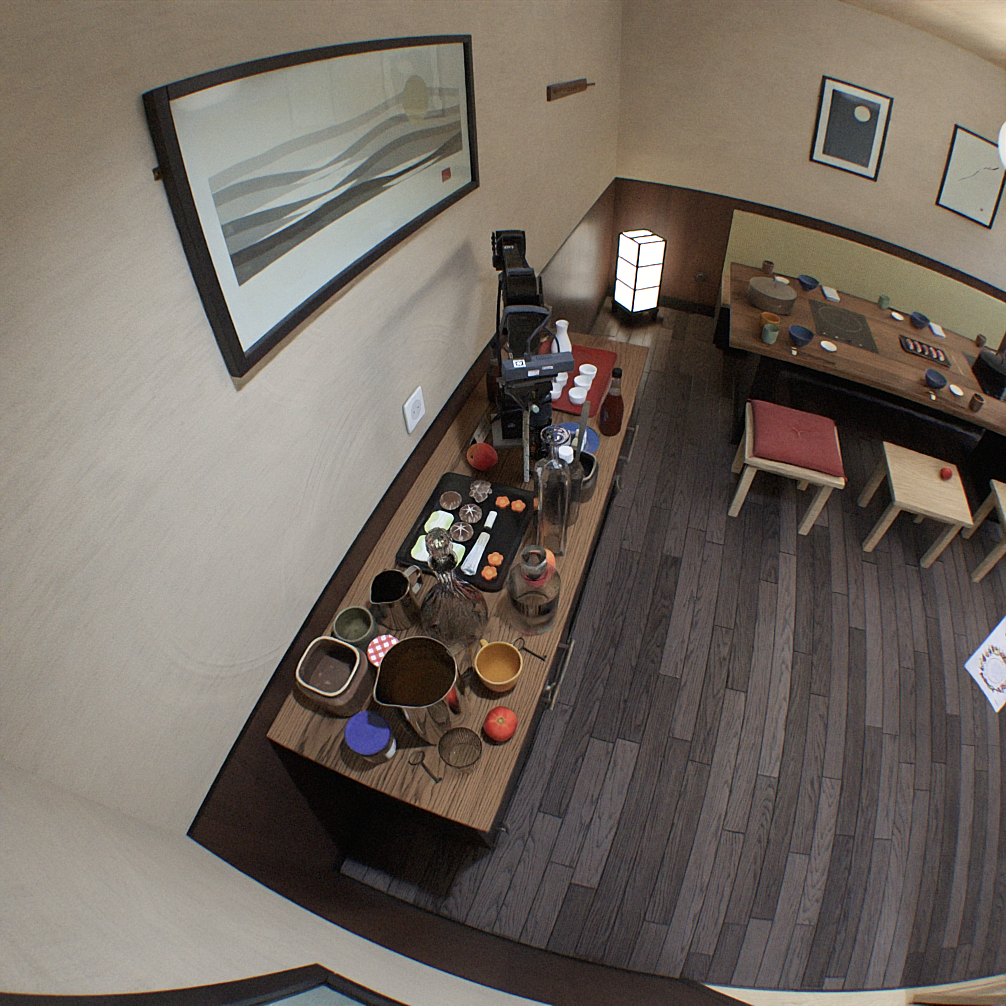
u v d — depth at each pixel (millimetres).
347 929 657
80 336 433
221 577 766
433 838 1534
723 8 1929
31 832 279
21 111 248
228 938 358
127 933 238
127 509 561
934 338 2239
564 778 1662
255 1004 226
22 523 412
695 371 3118
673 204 3053
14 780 358
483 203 1325
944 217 2269
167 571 650
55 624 470
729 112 2441
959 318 2643
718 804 1556
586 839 1518
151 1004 144
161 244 496
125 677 591
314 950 462
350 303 915
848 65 1881
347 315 918
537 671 1048
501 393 1338
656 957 1229
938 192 2168
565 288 2469
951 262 2451
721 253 3185
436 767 923
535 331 880
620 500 2456
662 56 2311
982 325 2577
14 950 118
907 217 2409
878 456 2617
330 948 502
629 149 2866
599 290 3402
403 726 929
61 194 342
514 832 1545
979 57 1359
